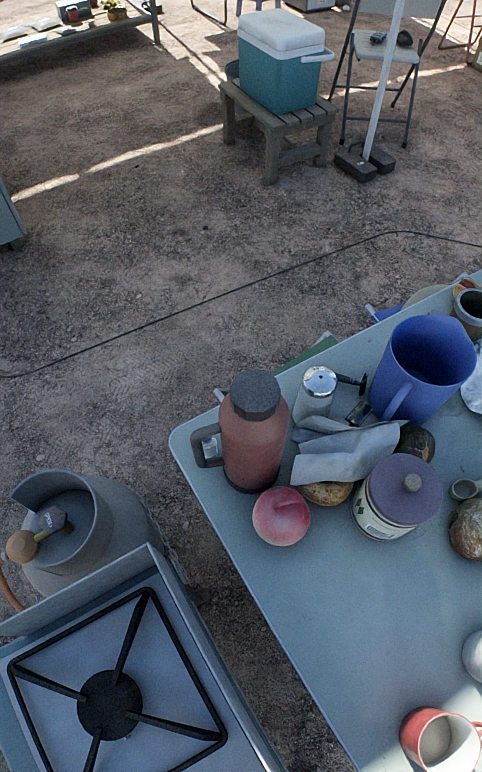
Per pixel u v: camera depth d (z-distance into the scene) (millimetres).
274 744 1086
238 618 1244
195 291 1843
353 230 2028
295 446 751
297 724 1109
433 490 578
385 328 874
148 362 1669
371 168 2171
